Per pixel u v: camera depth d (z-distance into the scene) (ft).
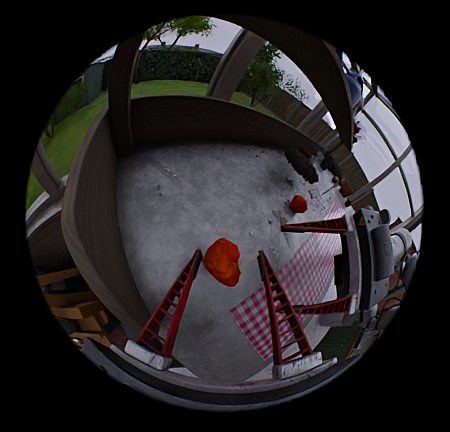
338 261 0.545
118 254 0.334
